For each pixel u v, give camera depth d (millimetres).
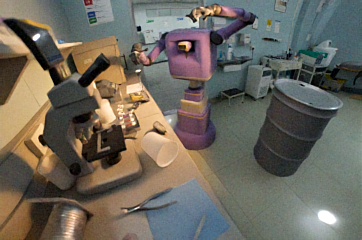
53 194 403
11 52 227
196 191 411
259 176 1301
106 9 1222
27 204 320
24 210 306
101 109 886
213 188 1270
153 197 402
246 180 1290
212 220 334
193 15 637
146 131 676
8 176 275
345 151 1312
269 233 839
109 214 361
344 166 1155
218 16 1735
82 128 346
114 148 398
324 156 1310
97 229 321
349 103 2293
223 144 1730
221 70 2300
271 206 1023
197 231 312
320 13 2263
